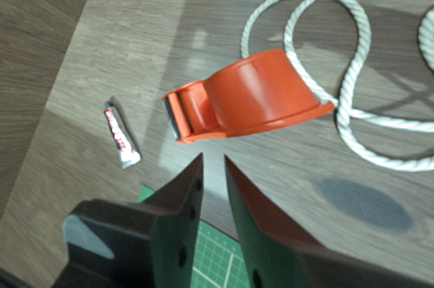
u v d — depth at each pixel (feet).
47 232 0.922
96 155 0.927
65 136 1.037
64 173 0.974
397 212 0.509
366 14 0.651
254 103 0.359
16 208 1.040
